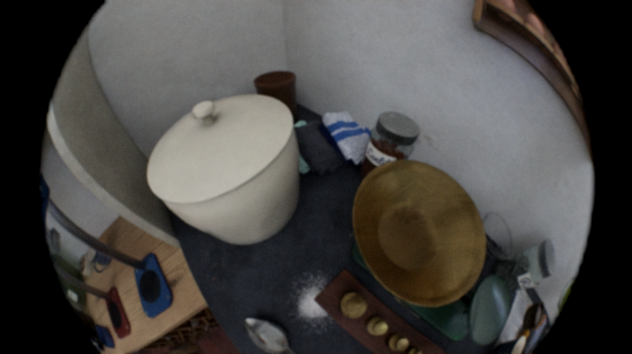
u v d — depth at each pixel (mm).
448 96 250
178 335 421
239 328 210
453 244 177
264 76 447
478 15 83
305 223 340
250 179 171
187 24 242
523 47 71
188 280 280
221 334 736
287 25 417
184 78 339
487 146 233
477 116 223
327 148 405
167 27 208
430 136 332
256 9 333
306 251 305
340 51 368
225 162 171
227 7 277
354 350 193
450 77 225
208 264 276
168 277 274
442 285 137
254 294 251
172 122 387
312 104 587
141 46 188
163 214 309
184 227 319
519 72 109
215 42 333
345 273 269
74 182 156
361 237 169
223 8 273
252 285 261
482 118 217
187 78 346
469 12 115
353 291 250
